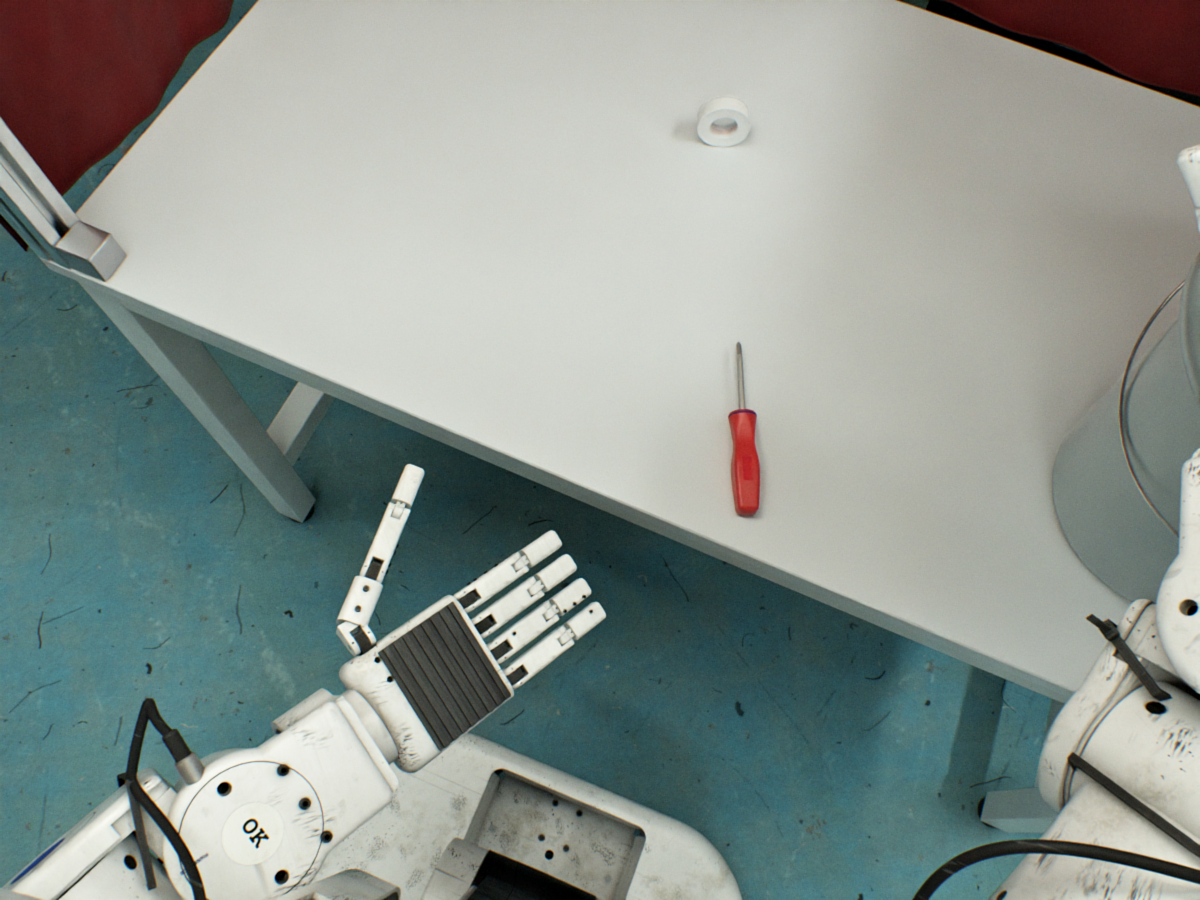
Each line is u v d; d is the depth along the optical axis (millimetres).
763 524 781
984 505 800
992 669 798
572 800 1161
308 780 461
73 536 1548
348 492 1609
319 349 828
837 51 1021
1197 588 355
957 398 843
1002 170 962
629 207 913
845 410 831
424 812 1054
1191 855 333
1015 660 743
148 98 918
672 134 956
